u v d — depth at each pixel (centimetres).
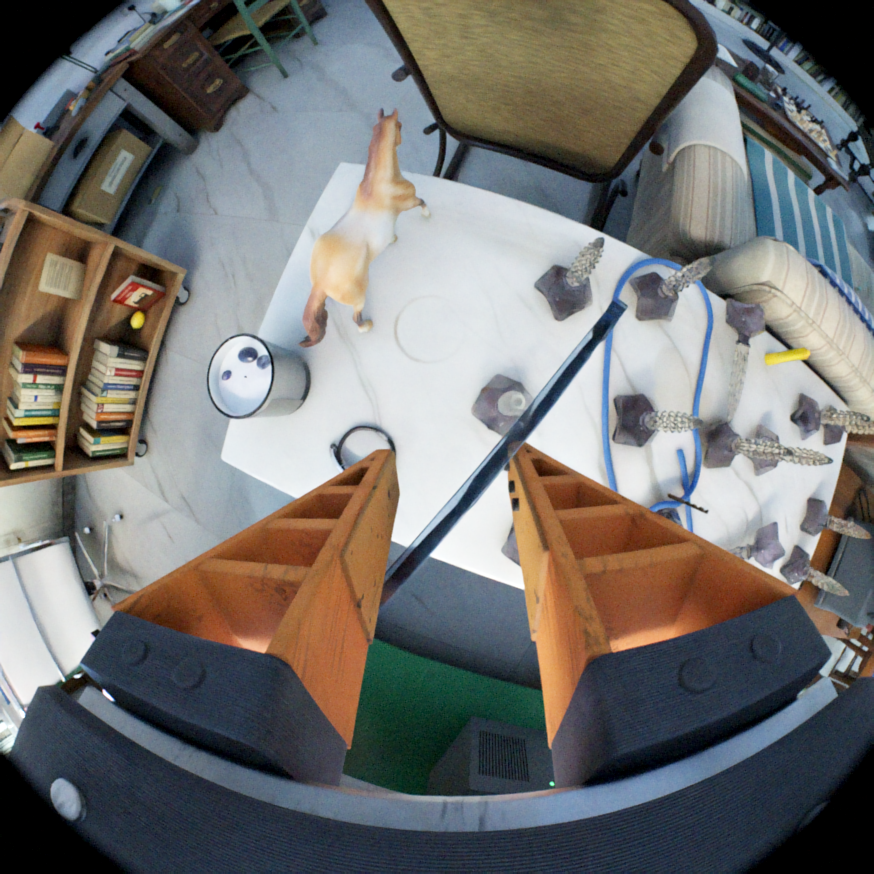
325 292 29.0
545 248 37.6
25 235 44.1
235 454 42.4
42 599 70.4
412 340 39.6
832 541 51.9
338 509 7.9
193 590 5.0
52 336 73.1
